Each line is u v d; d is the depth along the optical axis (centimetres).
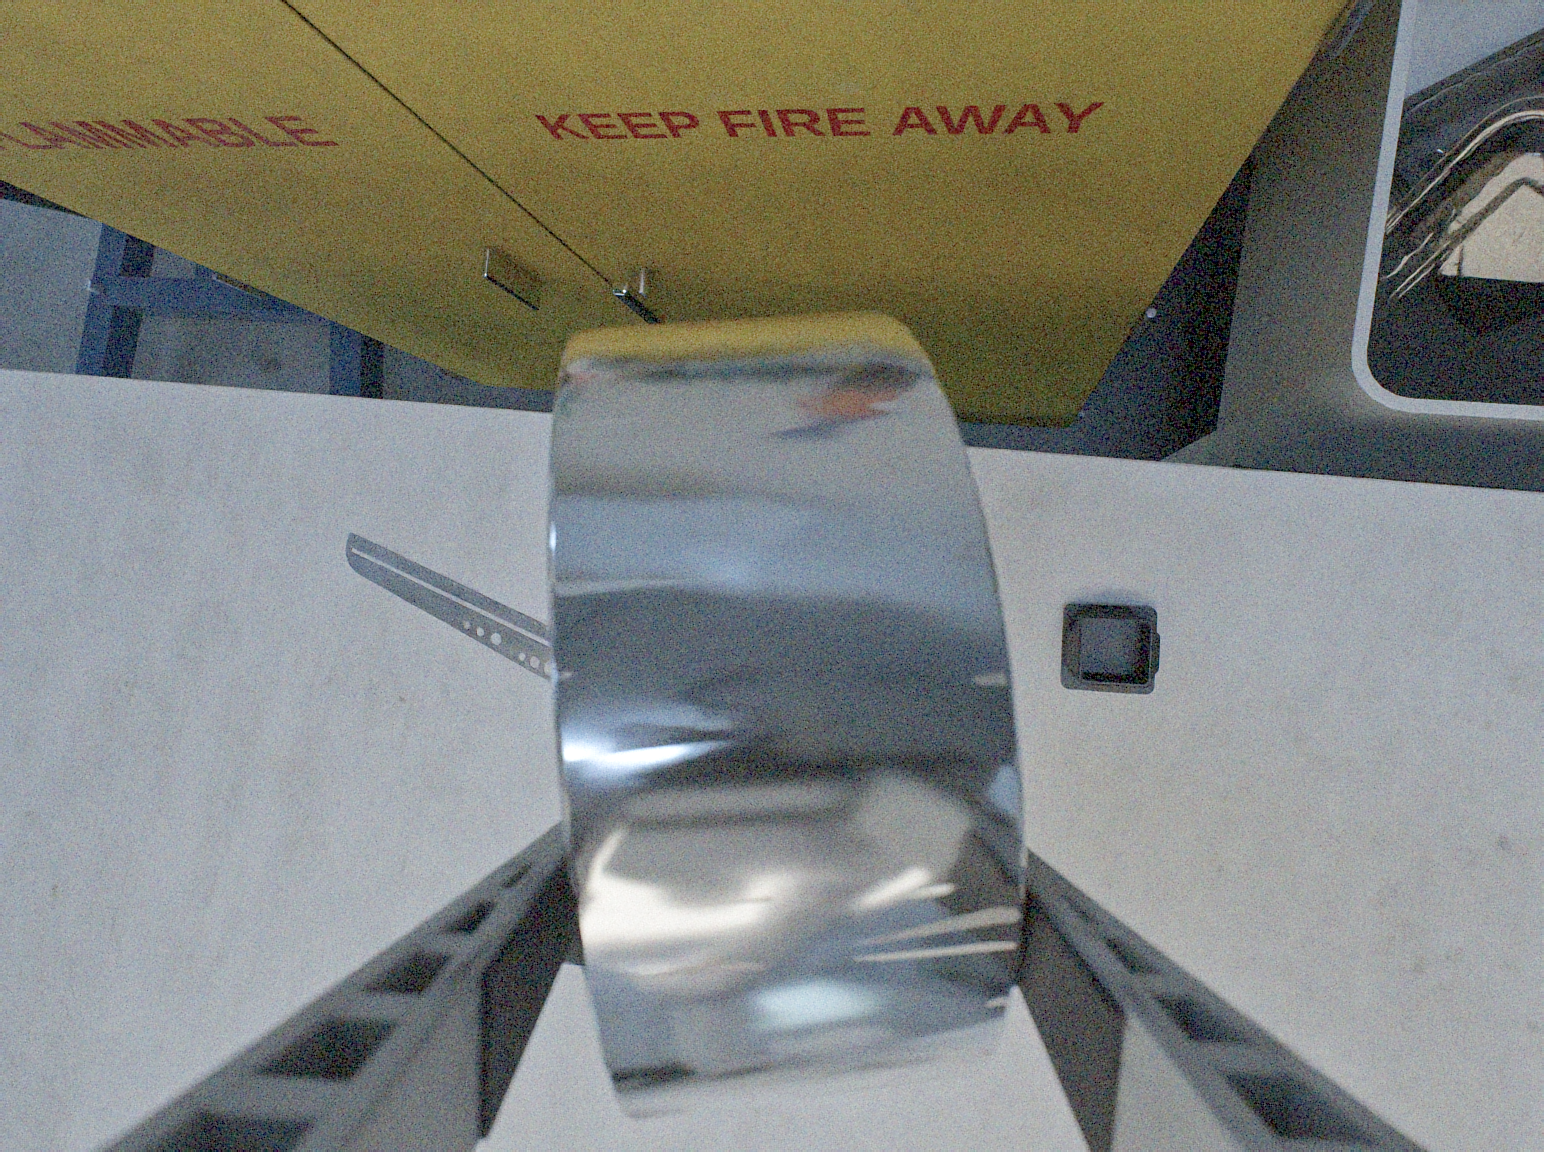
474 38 44.4
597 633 8.4
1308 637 42.9
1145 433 128.5
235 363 173.8
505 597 55.0
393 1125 5.4
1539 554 40.4
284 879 59.6
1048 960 8.5
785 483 9.1
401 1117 5.5
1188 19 36.4
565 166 58.3
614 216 66.1
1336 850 42.6
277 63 49.4
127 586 63.4
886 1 37.6
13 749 66.5
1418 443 55.6
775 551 8.7
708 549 8.7
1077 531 45.8
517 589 54.8
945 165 51.7
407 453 57.0
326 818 58.7
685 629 8.4
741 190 58.7
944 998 9.2
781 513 8.9
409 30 44.4
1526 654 40.5
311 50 47.1
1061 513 46.1
